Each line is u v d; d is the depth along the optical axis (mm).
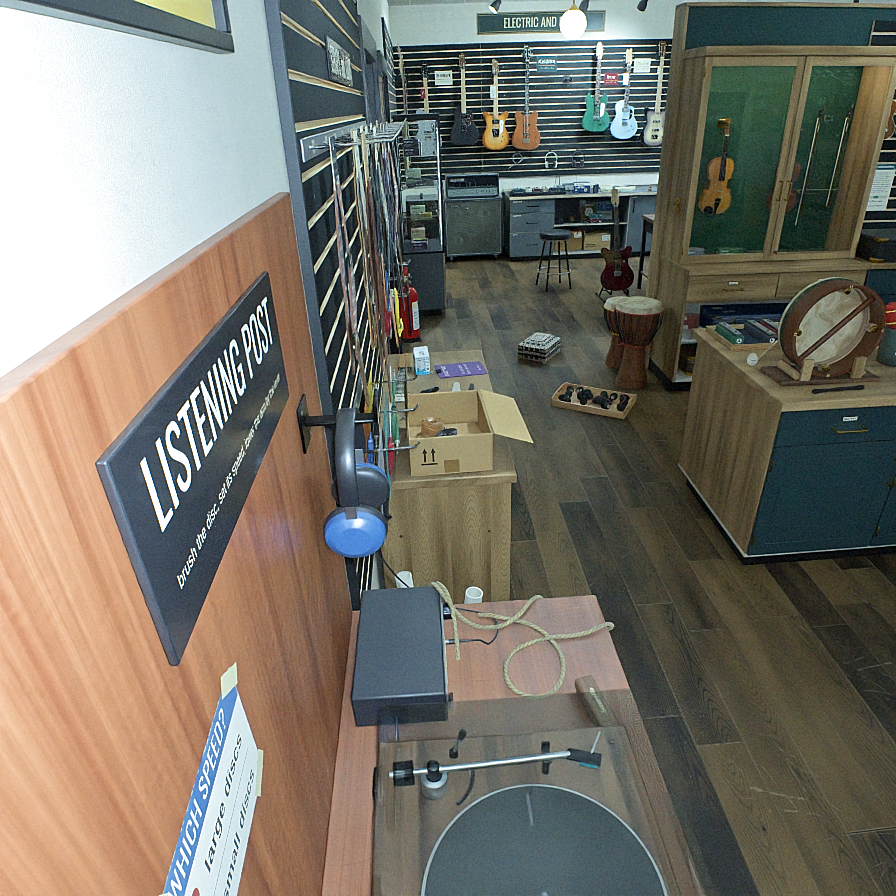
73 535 311
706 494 2954
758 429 2443
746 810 1765
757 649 2290
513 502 3204
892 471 2416
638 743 1000
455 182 7638
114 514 350
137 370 393
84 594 318
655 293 4400
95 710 320
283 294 824
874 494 2464
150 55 480
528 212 7605
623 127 7597
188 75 562
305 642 835
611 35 7225
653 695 2135
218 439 516
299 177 991
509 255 7885
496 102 7391
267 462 698
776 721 2018
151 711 382
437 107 7501
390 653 1089
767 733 1981
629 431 3829
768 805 1774
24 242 315
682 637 2360
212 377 510
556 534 2956
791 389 2307
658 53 7318
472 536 2048
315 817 821
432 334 5563
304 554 864
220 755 493
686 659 2266
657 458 3533
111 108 413
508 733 1027
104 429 348
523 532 2979
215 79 641
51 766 279
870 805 1752
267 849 599
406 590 1230
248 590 599
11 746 253
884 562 2676
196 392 472
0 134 298
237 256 624
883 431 2322
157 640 398
